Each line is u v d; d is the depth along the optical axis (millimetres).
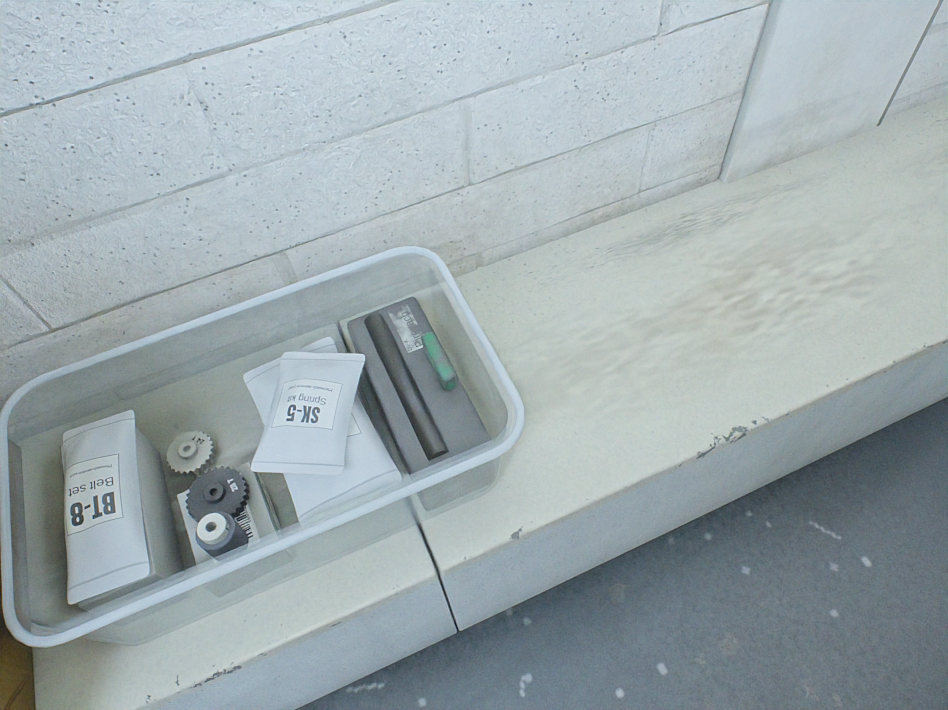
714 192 910
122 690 600
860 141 950
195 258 665
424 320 704
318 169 646
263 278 721
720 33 724
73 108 513
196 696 665
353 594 636
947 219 858
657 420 721
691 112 802
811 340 766
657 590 915
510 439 573
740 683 845
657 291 819
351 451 623
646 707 836
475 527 666
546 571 848
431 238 780
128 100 526
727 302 804
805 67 803
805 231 860
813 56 794
